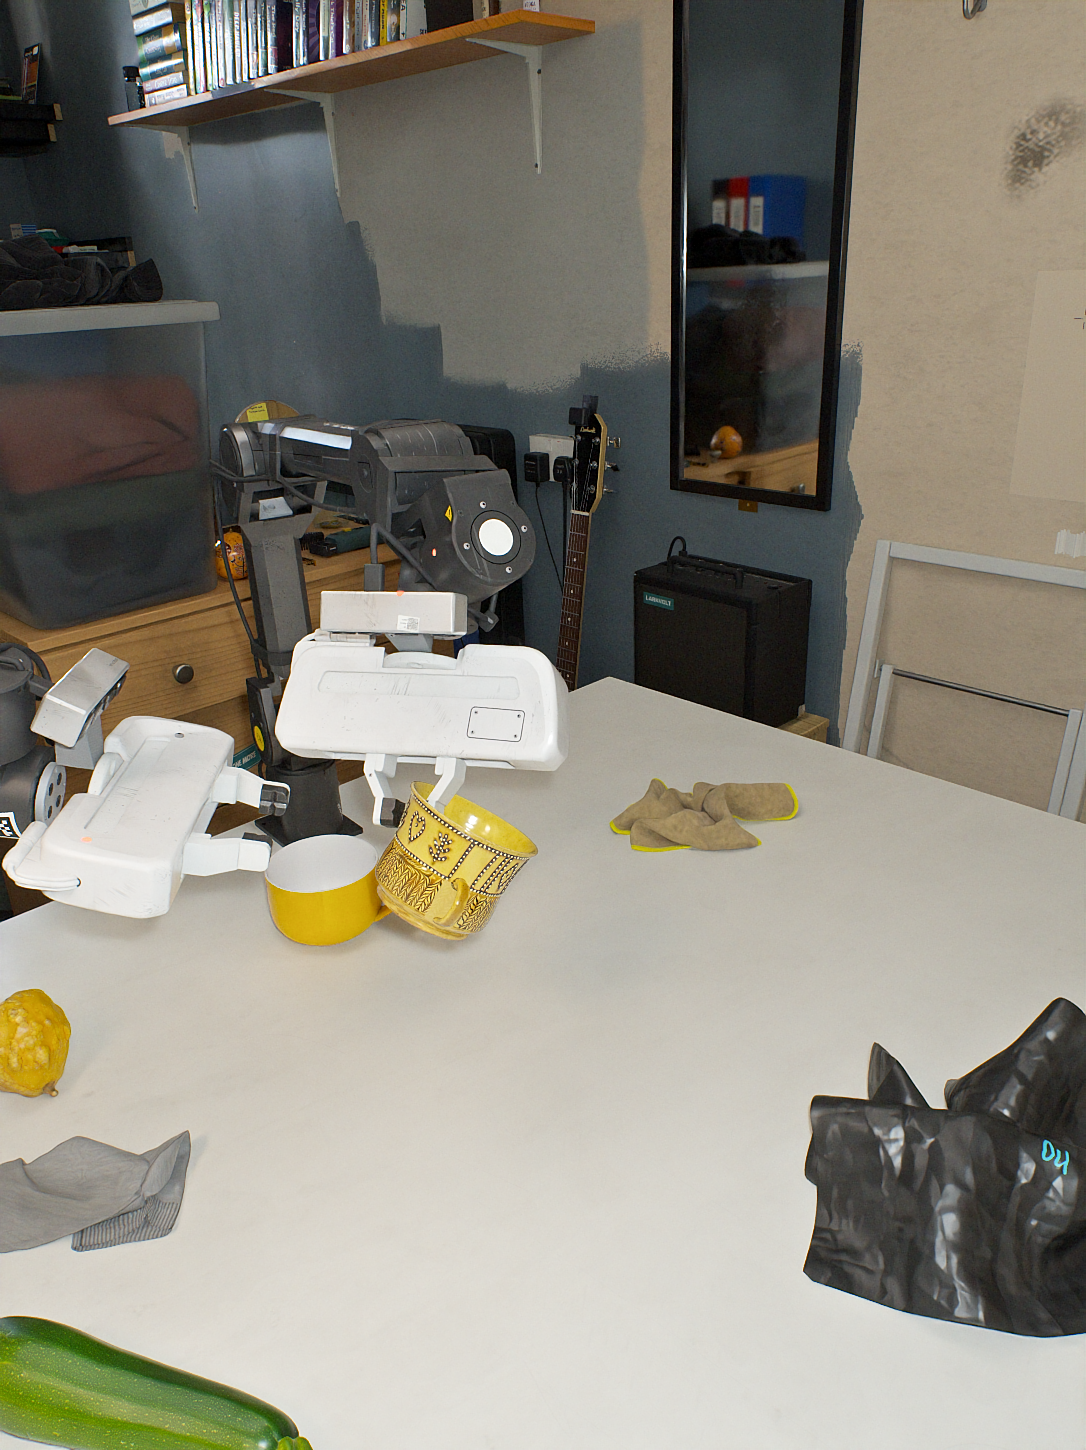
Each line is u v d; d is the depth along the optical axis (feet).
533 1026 2.807
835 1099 2.277
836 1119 2.240
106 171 10.332
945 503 5.420
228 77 7.628
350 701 2.390
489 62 6.632
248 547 3.376
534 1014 2.852
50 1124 2.552
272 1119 2.537
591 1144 2.427
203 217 9.389
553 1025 2.808
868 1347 1.955
